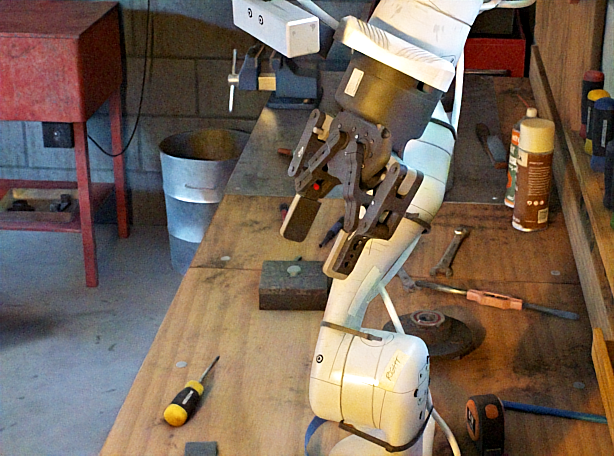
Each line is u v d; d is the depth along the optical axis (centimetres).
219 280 198.5
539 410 159.1
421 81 88.0
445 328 171.8
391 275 118.2
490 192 236.2
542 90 276.8
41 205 413.1
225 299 191.8
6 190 427.3
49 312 383.5
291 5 81.3
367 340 107.4
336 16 412.0
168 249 430.5
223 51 421.0
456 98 117.7
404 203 85.9
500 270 202.2
